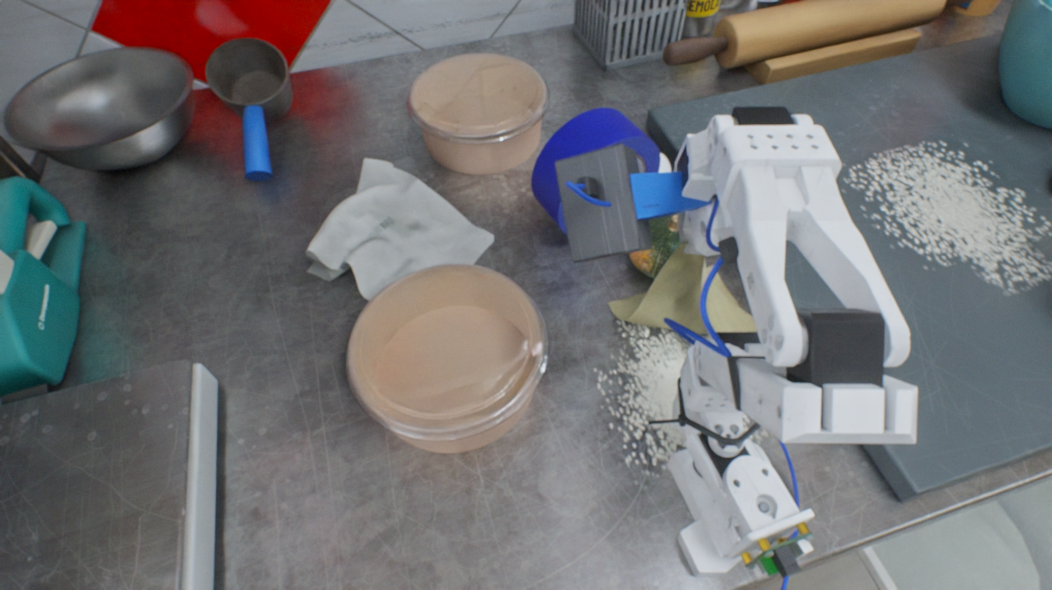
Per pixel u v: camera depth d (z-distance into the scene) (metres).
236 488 0.436
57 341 0.485
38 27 0.664
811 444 0.453
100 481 0.390
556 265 0.562
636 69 0.756
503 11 0.814
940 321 0.491
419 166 0.648
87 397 0.427
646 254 0.521
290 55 0.772
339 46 0.782
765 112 0.317
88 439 0.408
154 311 0.533
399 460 0.448
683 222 0.453
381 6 0.759
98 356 0.505
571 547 0.410
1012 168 0.602
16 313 0.447
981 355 0.471
